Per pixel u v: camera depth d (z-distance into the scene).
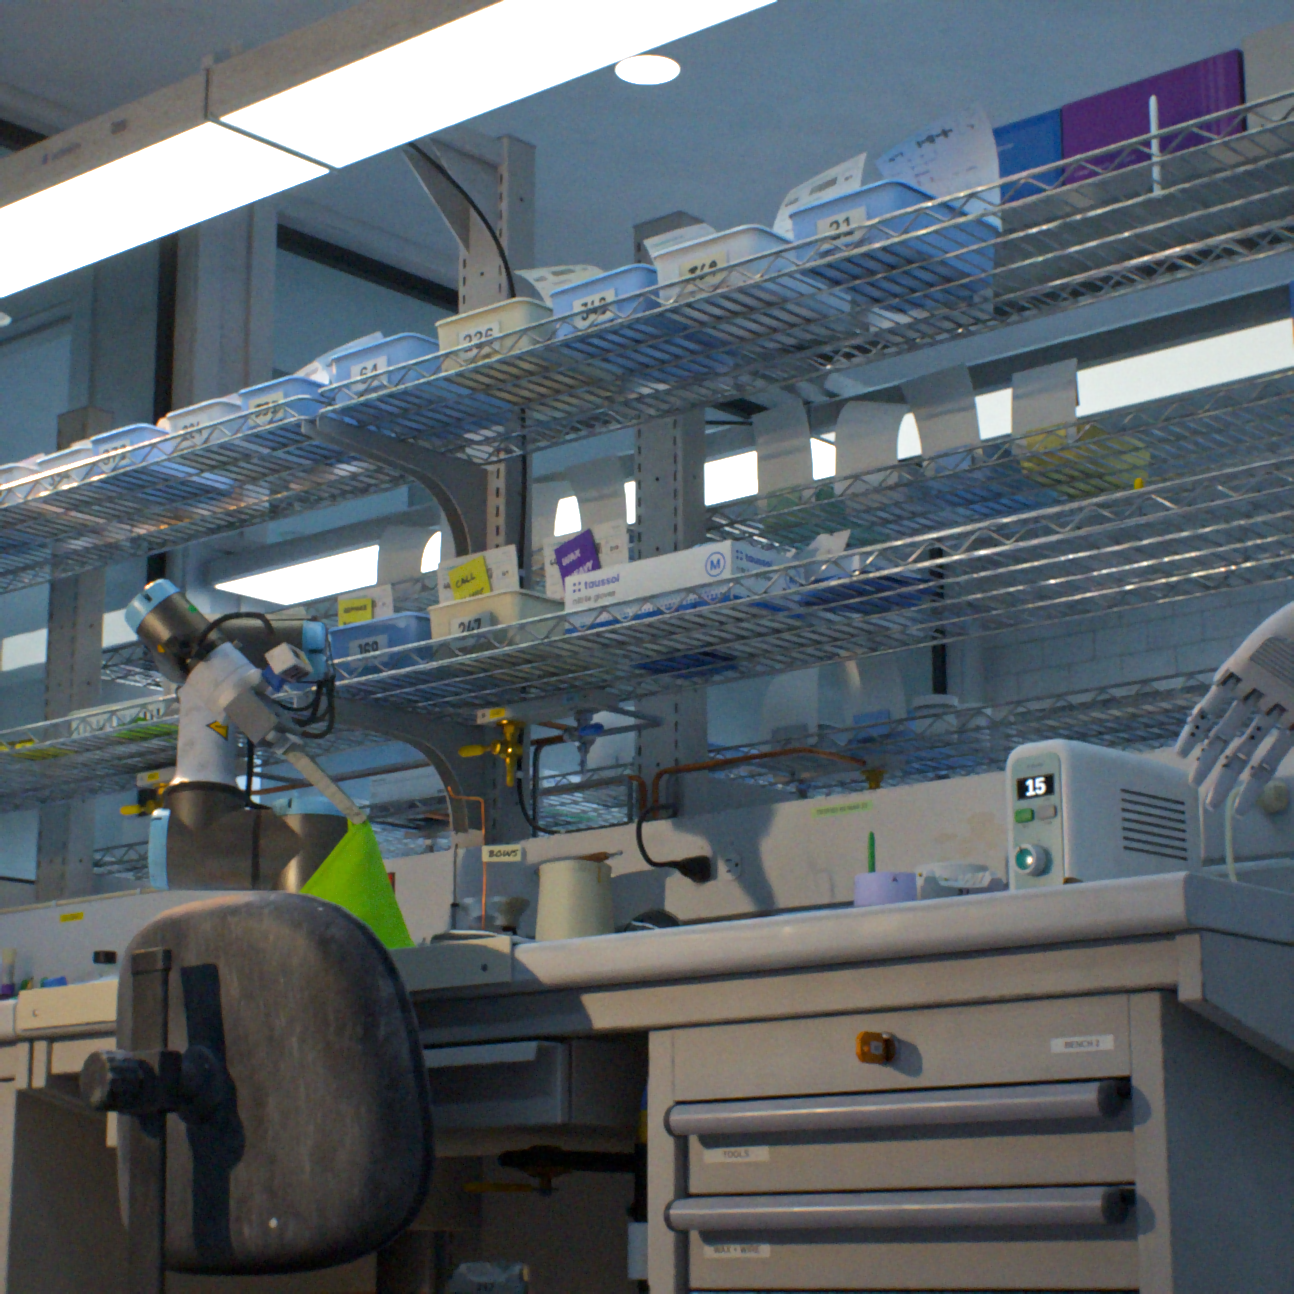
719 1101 2.373
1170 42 4.723
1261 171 3.470
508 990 2.431
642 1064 2.508
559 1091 2.417
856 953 2.179
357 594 3.506
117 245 3.690
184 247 5.191
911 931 2.143
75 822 4.601
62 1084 2.886
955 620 2.914
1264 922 2.073
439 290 5.742
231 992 2.392
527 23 3.041
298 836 2.985
